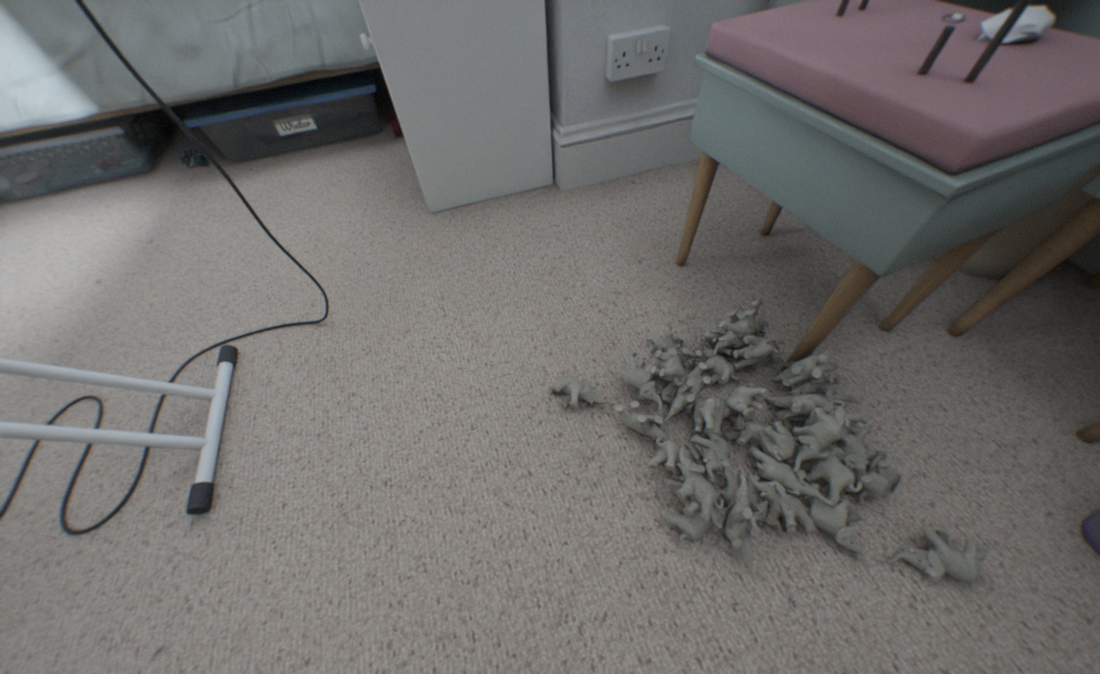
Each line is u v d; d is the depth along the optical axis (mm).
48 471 735
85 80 1061
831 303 608
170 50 1069
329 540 634
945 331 799
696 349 809
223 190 1296
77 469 728
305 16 1102
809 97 502
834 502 591
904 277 891
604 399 754
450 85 922
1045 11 474
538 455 696
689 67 1033
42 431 586
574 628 546
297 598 588
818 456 615
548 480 669
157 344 908
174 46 1065
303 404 788
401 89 898
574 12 865
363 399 787
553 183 1196
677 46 985
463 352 841
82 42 1012
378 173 1300
